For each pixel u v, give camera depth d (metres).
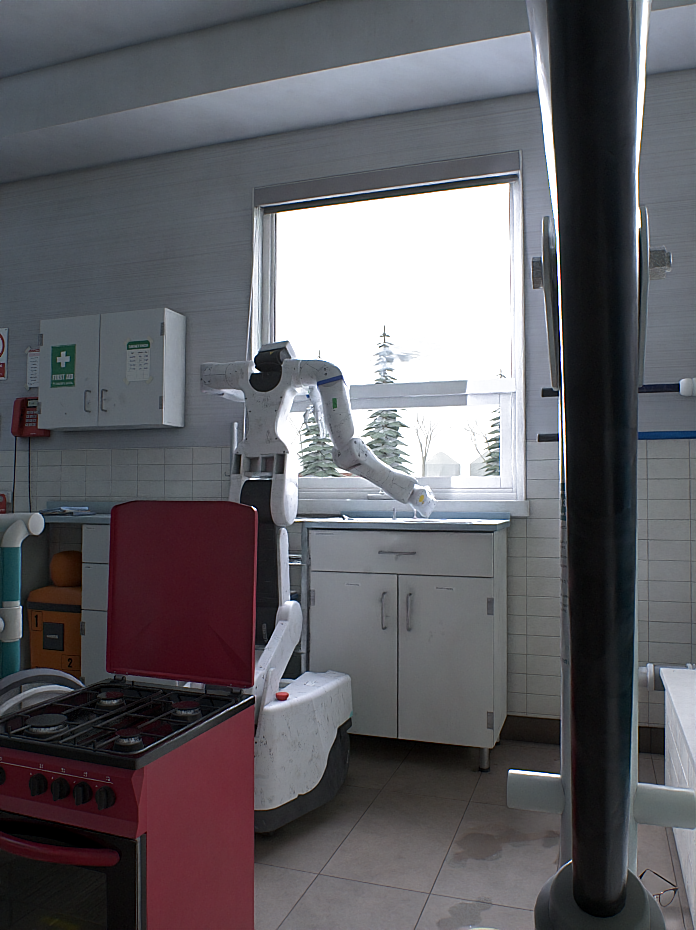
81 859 1.119
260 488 2.449
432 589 2.681
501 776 2.592
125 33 3.136
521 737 2.968
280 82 3.006
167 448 3.562
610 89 0.182
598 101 0.184
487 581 2.618
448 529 2.656
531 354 3.024
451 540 2.666
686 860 1.807
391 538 2.739
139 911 1.137
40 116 3.380
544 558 2.971
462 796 2.419
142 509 1.629
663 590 2.820
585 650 0.249
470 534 2.644
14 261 3.930
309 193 3.369
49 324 3.603
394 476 2.539
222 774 1.372
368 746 2.911
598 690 0.252
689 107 2.858
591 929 0.291
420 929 1.659
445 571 2.668
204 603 1.558
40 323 3.622
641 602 2.845
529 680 2.970
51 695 1.674
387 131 3.267
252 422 2.514
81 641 3.195
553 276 0.538
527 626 2.982
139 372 3.418
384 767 2.683
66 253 3.817
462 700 2.629
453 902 1.773
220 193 3.531
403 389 3.294
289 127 3.386
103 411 3.476
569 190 0.196
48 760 1.194
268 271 3.534
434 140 3.194
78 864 1.120
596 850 0.281
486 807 2.330
